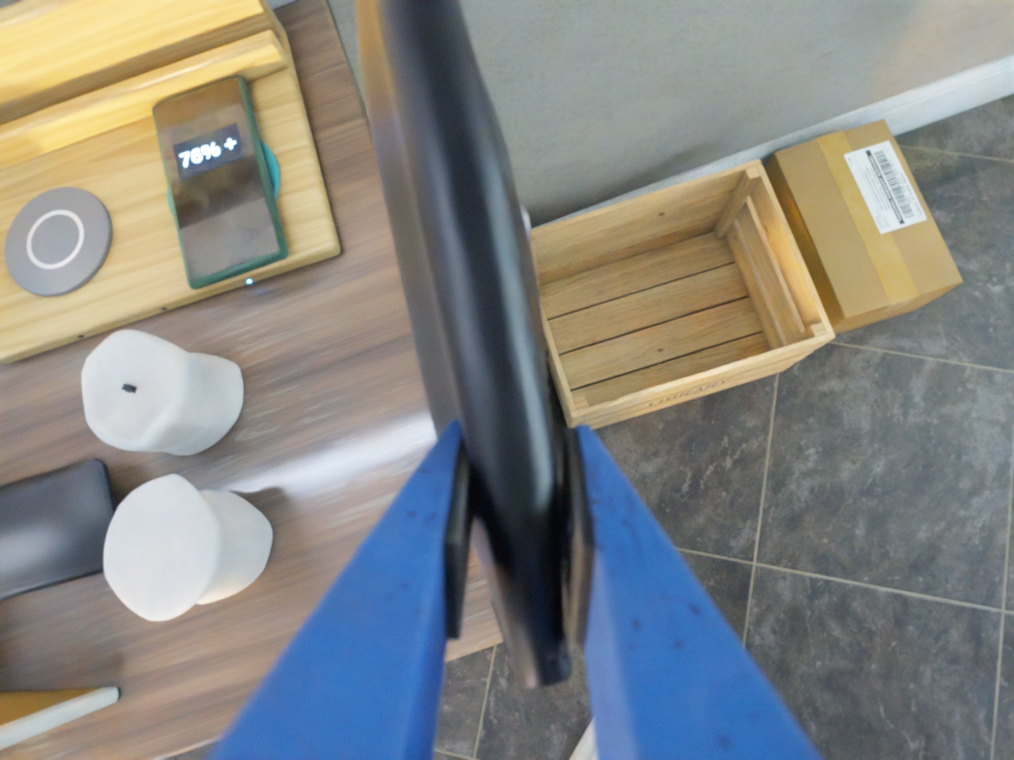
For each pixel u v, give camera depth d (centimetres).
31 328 46.8
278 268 46.3
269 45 46.3
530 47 69.3
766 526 112.8
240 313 47.3
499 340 9.4
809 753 5.4
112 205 48.1
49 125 47.1
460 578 8.8
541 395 9.6
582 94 80.6
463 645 41.4
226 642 42.8
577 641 8.9
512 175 12.6
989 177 121.0
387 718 5.7
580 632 8.8
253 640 42.7
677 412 118.1
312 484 44.4
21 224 48.0
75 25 43.3
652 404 108.0
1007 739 102.7
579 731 109.3
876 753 104.3
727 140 106.0
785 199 111.3
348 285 47.0
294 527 43.9
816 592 110.0
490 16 63.2
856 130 109.6
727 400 117.7
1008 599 106.8
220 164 46.1
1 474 46.7
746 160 113.4
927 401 114.3
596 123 88.0
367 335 46.1
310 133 48.7
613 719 6.5
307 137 47.8
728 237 121.4
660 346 119.8
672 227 115.6
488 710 111.3
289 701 5.8
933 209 120.8
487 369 9.4
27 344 46.6
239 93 47.1
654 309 121.3
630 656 6.4
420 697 6.5
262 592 43.3
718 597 111.3
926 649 106.5
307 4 52.1
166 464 45.6
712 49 80.7
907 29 91.5
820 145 109.6
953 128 123.5
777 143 112.2
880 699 105.8
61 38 43.9
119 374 39.9
